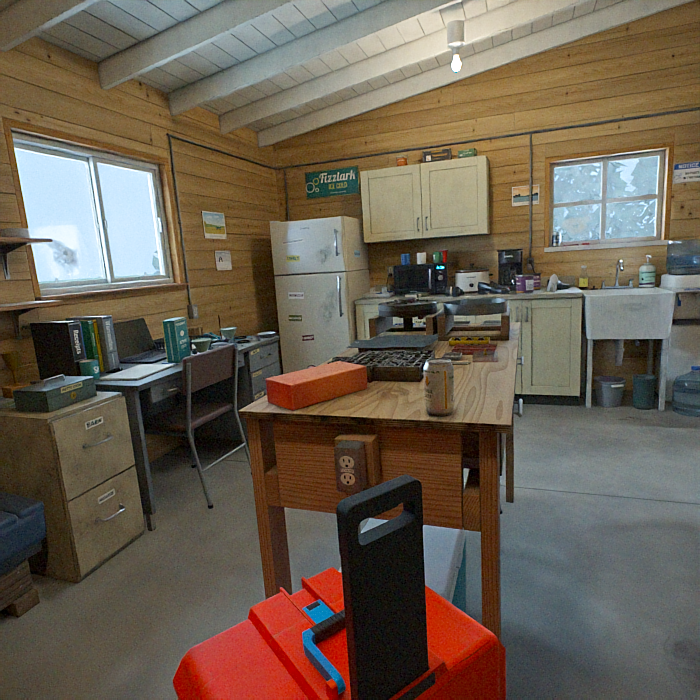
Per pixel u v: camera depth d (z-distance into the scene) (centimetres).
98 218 297.1
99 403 212.4
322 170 471.1
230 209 414.1
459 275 414.3
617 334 358.1
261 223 462.6
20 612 184.5
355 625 54.3
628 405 377.9
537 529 219.5
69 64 268.1
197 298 372.8
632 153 390.5
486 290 396.9
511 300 379.4
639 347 408.6
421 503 58.2
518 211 419.7
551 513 231.9
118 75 281.9
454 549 145.9
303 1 266.4
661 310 344.8
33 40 248.5
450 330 224.0
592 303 358.6
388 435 111.9
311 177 476.2
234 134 419.6
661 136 375.4
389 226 430.7
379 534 55.4
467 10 311.7
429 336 188.9
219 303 399.5
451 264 435.5
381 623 56.6
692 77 362.0
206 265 383.2
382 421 108.6
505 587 183.1
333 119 427.3
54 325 239.3
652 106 373.6
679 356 367.8
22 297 243.3
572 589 179.7
